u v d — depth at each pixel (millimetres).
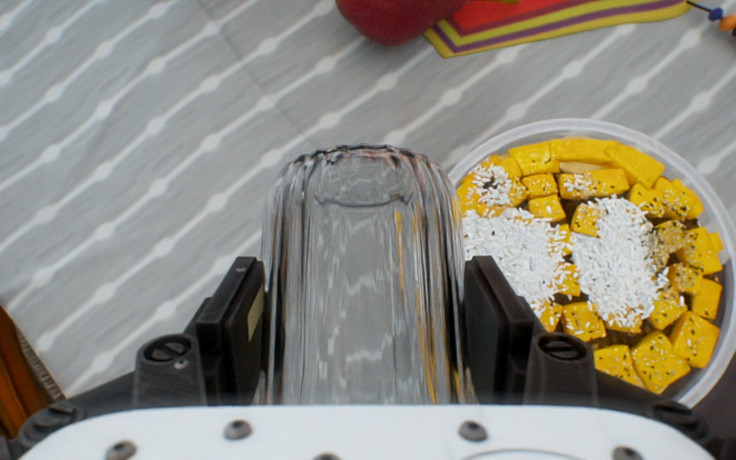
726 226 276
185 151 352
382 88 348
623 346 268
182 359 96
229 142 350
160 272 341
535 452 63
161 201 348
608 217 276
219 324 105
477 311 126
